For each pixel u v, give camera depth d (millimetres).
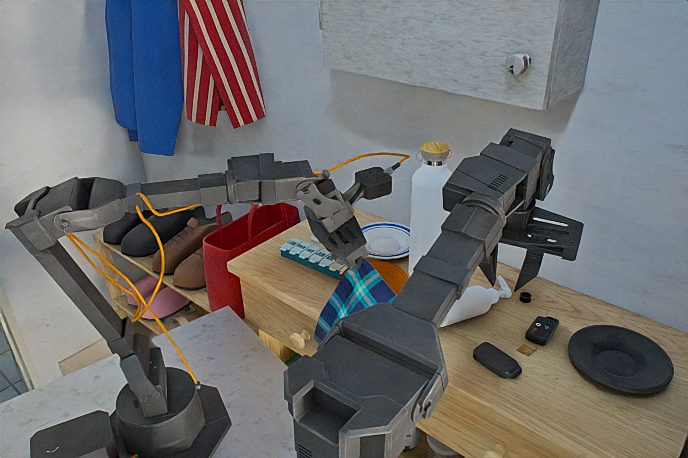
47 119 1688
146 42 1481
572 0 746
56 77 1670
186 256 1570
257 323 1177
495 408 792
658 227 897
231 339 1133
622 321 947
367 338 466
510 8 763
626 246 944
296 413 410
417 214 991
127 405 881
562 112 926
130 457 884
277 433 929
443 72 870
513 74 764
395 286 1008
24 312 1822
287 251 1128
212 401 980
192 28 1307
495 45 798
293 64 1294
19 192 1693
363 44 950
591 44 853
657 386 790
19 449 913
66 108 1720
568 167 956
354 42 961
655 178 871
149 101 1550
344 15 953
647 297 955
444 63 863
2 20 1519
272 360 1078
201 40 1280
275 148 1458
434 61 873
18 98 1609
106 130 1840
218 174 770
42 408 987
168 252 1545
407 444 1140
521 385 828
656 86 820
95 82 1763
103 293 2023
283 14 1253
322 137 1326
